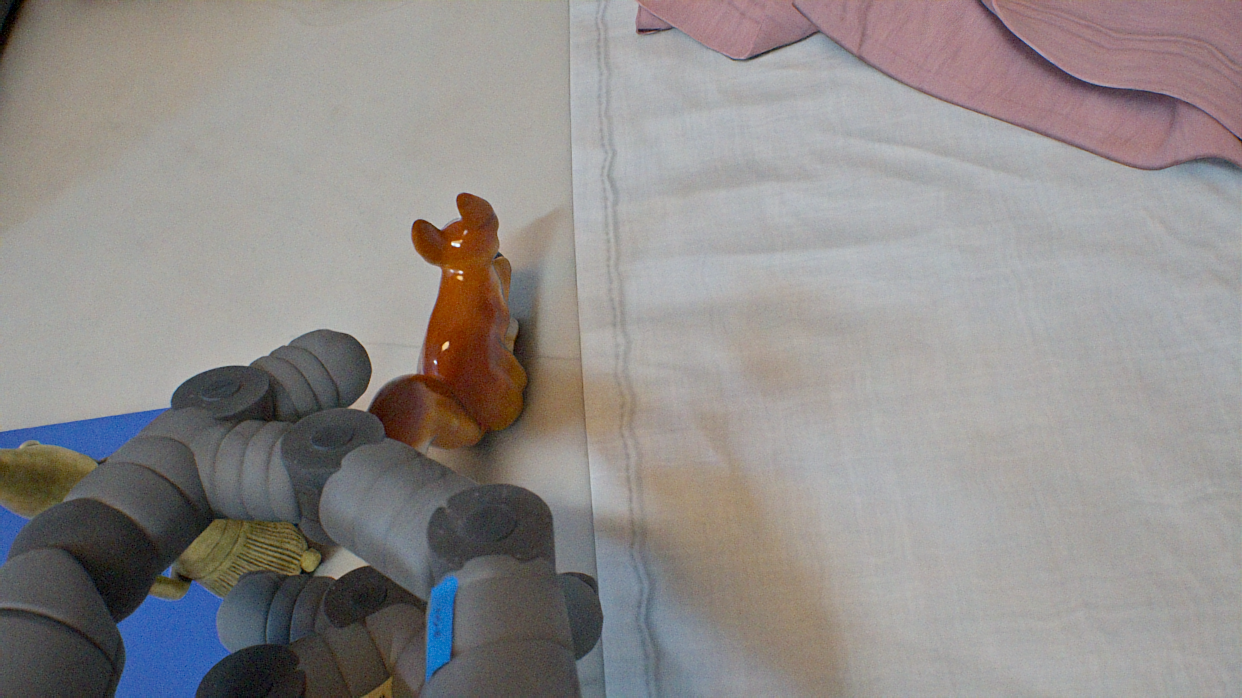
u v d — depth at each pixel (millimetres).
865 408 204
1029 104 226
